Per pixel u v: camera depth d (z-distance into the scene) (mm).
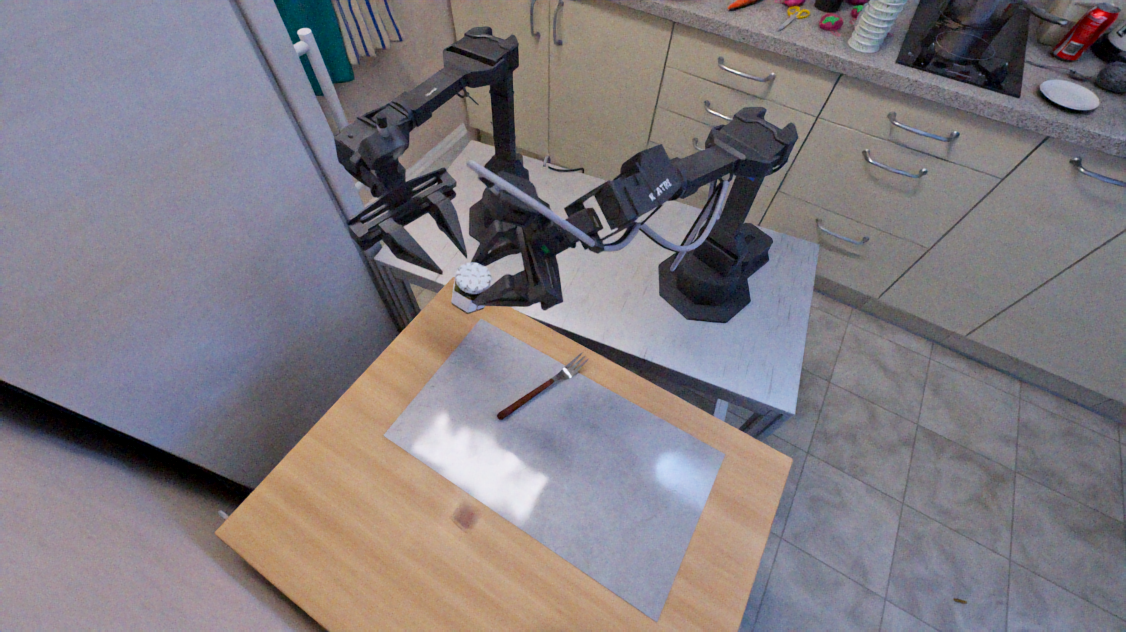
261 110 741
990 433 1647
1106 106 1155
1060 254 1339
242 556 719
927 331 1822
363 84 1655
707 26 1367
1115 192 1179
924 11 1386
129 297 698
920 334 1847
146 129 623
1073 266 1344
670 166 565
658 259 1127
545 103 1913
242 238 811
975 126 1228
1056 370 1595
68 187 582
